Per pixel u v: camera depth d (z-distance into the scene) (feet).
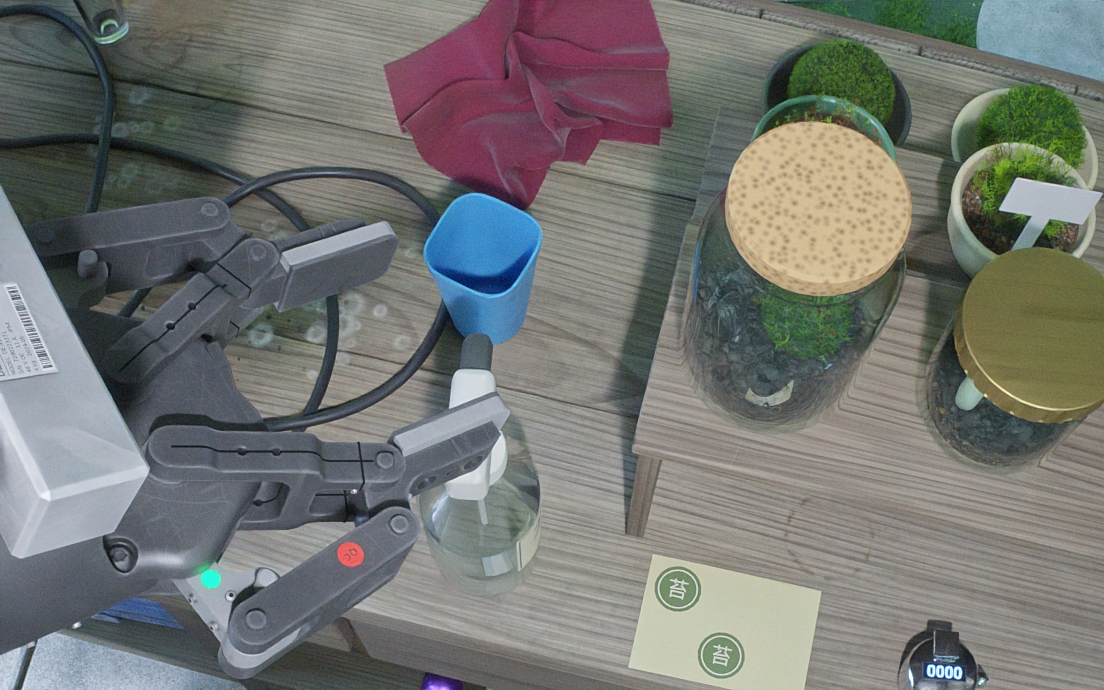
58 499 0.882
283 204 3.239
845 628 2.971
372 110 3.367
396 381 3.098
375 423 3.099
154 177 3.294
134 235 1.281
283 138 3.336
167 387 1.223
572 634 2.953
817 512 3.056
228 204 3.223
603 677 3.006
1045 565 3.027
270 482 1.294
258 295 1.345
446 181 3.305
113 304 3.181
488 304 2.891
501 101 3.348
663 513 3.047
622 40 3.445
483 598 2.974
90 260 1.252
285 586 1.171
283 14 3.458
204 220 1.316
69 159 3.307
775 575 3.006
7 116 3.346
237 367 3.136
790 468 2.490
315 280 1.372
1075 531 2.464
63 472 0.888
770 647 2.946
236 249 1.313
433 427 1.300
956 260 2.953
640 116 3.320
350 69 3.406
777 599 2.981
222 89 3.380
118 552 1.141
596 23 3.453
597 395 3.133
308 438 1.227
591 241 3.261
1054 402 2.176
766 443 2.505
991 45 6.777
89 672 5.653
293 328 3.170
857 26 3.492
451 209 2.915
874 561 3.022
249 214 3.265
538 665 3.051
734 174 2.055
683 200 3.304
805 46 3.461
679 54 3.442
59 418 0.909
